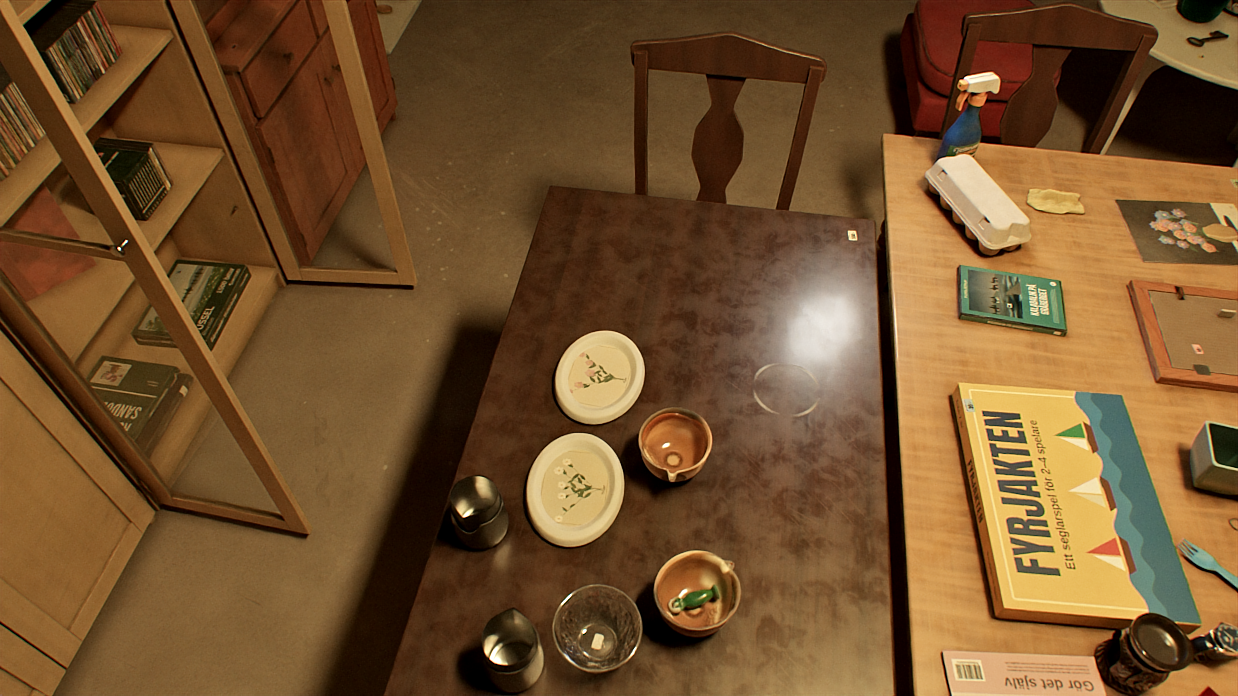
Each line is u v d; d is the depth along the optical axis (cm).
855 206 294.4
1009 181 185.4
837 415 147.5
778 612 125.2
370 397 242.8
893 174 186.9
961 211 172.2
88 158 122.2
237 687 191.8
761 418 147.1
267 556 211.9
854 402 149.2
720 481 139.2
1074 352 155.1
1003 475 133.7
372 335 257.4
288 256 258.2
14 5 161.2
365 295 267.8
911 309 161.7
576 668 120.0
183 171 222.0
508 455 142.3
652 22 370.0
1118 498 131.1
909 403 147.9
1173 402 148.0
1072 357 154.4
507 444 143.7
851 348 157.0
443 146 315.3
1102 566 124.1
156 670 194.2
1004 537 127.0
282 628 200.3
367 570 209.5
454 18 372.0
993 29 199.7
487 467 140.8
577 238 175.4
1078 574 123.3
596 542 132.3
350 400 242.1
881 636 123.0
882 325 260.1
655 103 332.4
